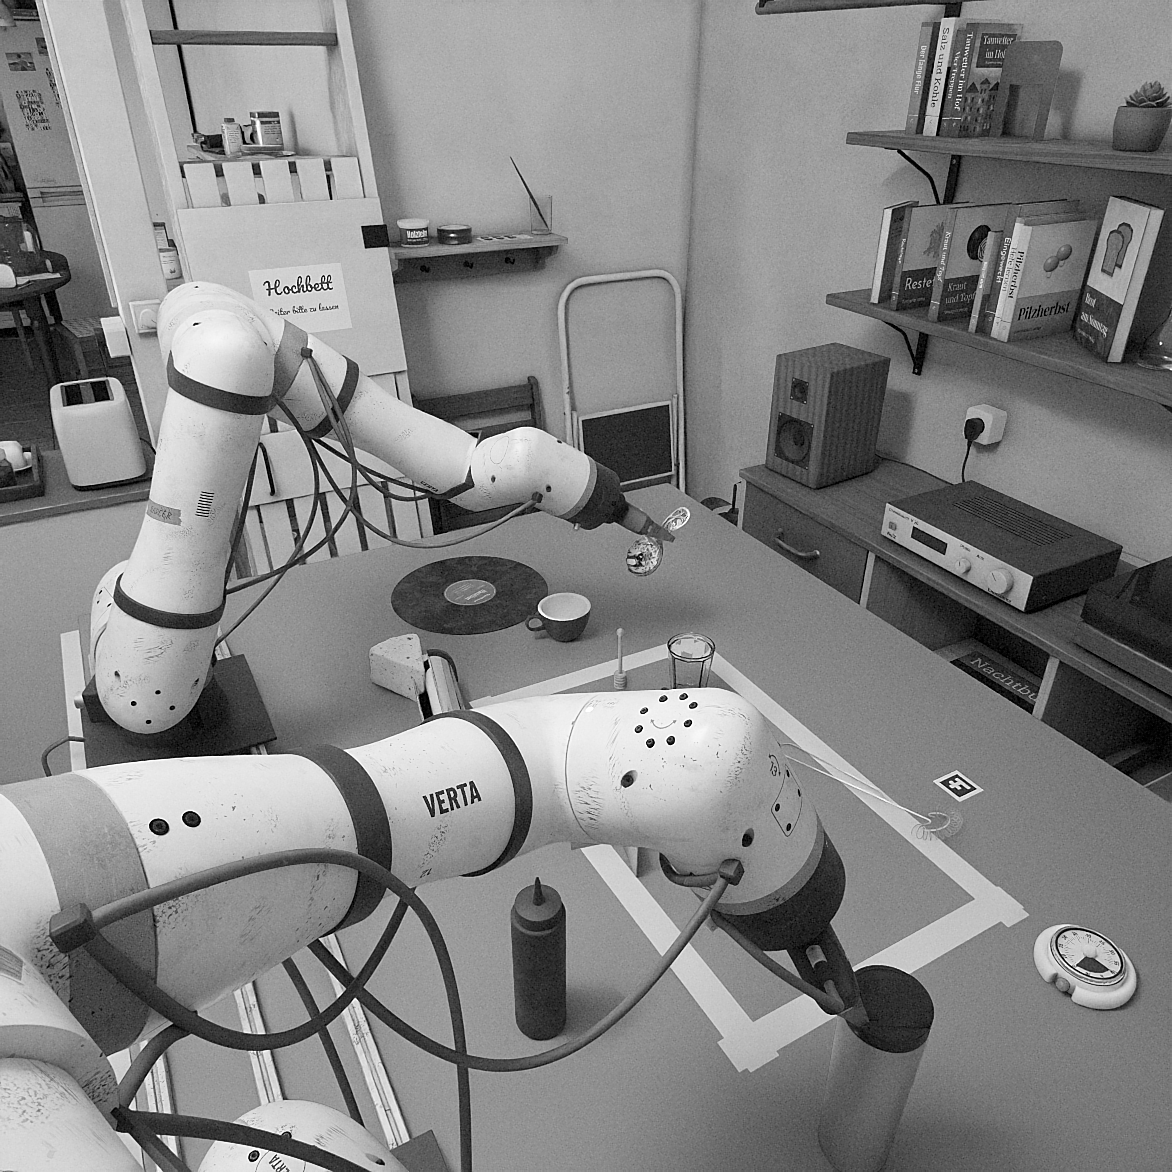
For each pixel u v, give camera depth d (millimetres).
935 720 1426
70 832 366
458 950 1055
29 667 2184
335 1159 456
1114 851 1189
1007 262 1738
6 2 5760
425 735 563
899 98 2125
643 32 2606
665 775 551
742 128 2620
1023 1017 982
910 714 1439
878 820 1237
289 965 628
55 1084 274
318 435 1254
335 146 2468
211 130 4143
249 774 448
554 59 2522
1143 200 1702
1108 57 1697
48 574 2112
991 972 1031
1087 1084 918
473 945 1061
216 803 417
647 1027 971
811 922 617
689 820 551
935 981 1020
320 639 1625
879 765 1335
